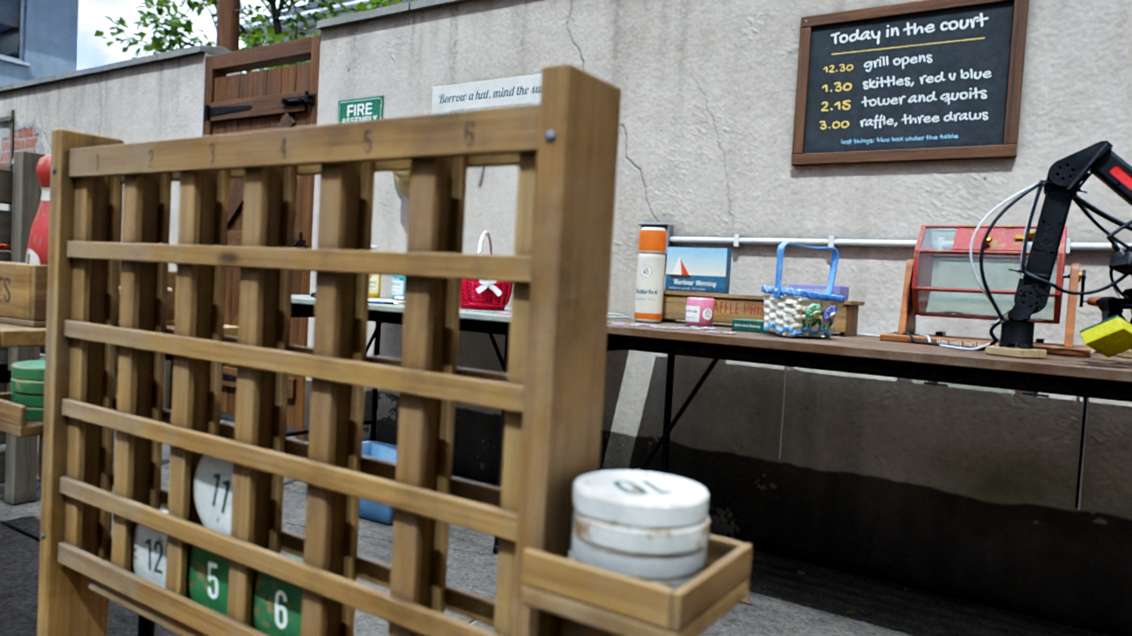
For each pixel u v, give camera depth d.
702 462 2.726
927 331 2.333
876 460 2.413
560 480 0.513
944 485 2.310
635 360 2.868
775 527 2.587
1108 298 1.553
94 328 0.822
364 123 0.600
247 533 0.694
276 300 0.711
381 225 3.578
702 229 2.723
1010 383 1.589
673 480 0.524
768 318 1.970
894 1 2.379
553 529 0.510
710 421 2.710
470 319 2.392
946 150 2.283
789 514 2.561
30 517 2.527
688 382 2.754
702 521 0.483
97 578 0.821
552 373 0.497
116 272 0.877
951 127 2.284
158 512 0.760
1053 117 2.157
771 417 2.592
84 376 0.856
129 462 0.803
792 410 2.554
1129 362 1.699
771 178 2.589
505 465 0.536
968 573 2.276
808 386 2.526
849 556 2.458
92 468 0.878
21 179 2.593
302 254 0.640
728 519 2.675
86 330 0.831
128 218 0.798
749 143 2.629
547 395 0.498
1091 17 2.109
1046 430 2.169
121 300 0.806
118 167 0.795
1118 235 2.079
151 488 0.829
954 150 2.272
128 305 0.798
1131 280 2.064
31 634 1.747
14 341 1.013
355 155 0.606
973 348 1.784
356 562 0.669
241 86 4.160
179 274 0.749
